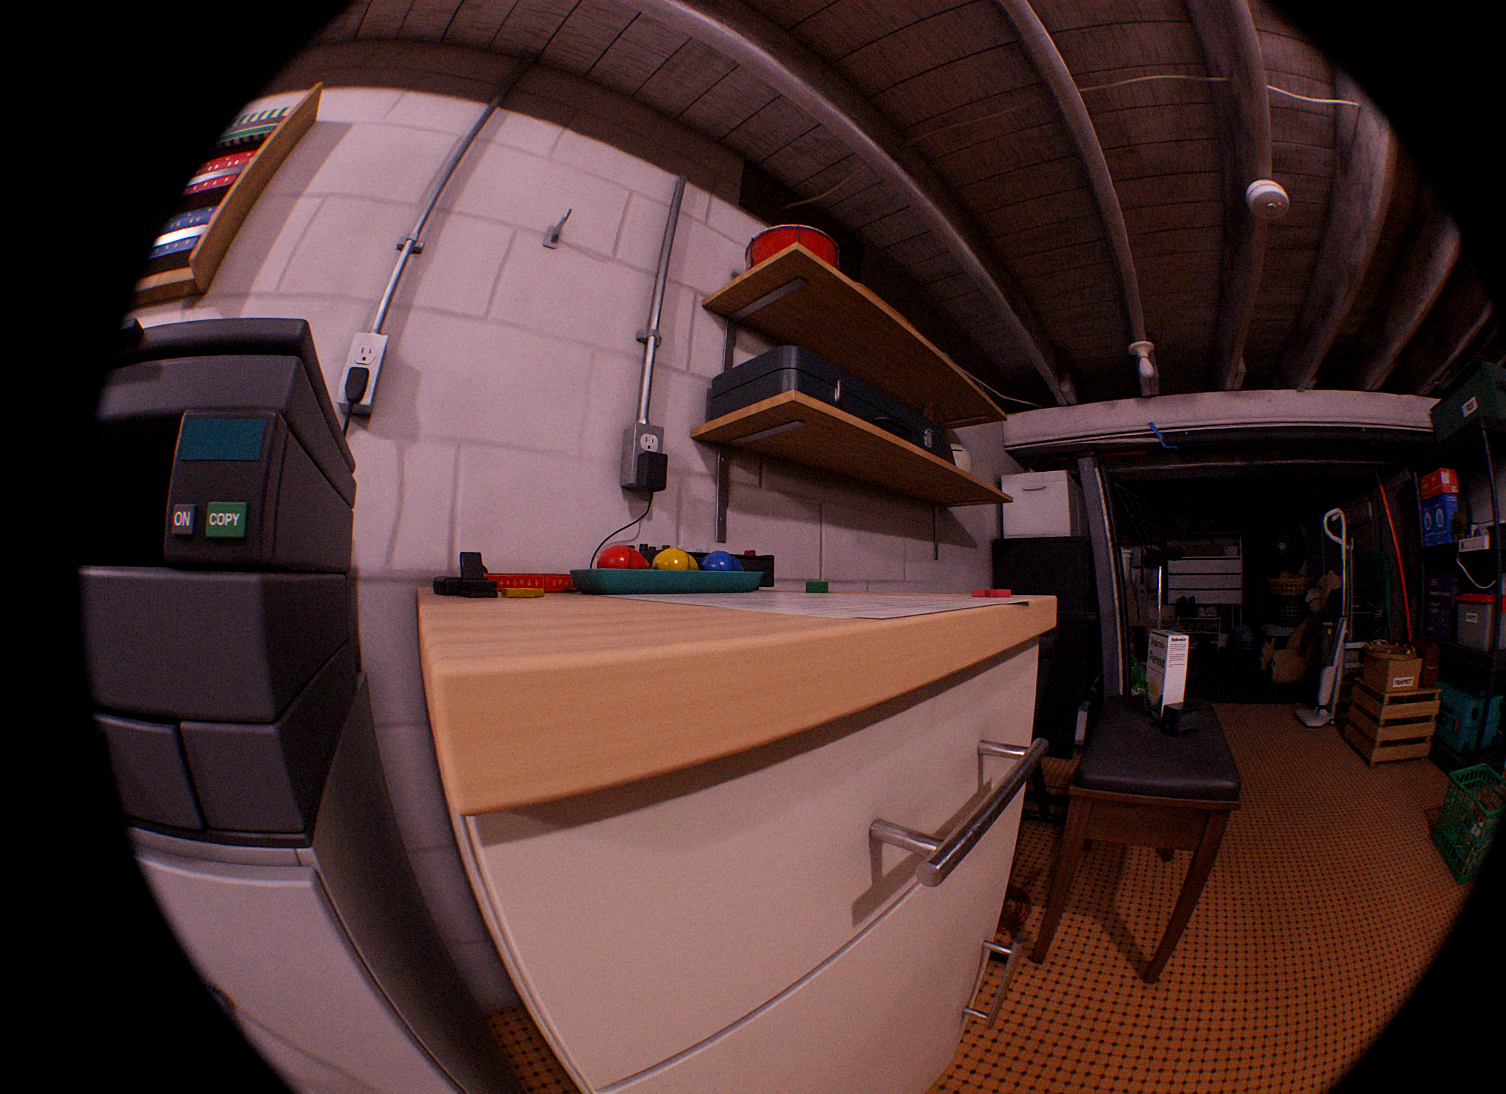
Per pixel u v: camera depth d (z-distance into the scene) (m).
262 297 0.201
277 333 0.085
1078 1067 0.337
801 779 0.150
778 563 1.020
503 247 0.518
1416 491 0.716
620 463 0.732
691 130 0.765
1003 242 1.206
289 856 0.078
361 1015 0.060
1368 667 0.924
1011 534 2.087
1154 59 0.299
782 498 1.030
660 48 0.480
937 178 0.925
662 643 0.098
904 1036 0.238
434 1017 0.141
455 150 0.383
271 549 0.103
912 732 0.208
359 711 0.314
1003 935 0.764
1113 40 0.304
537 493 0.622
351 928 0.094
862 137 0.653
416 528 0.478
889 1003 0.211
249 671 0.083
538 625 0.122
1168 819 0.540
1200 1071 0.187
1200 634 4.140
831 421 0.759
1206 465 2.070
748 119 0.755
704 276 0.844
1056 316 1.611
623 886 0.097
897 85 0.630
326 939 0.069
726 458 0.902
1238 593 3.814
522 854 0.078
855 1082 0.188
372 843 0.220
